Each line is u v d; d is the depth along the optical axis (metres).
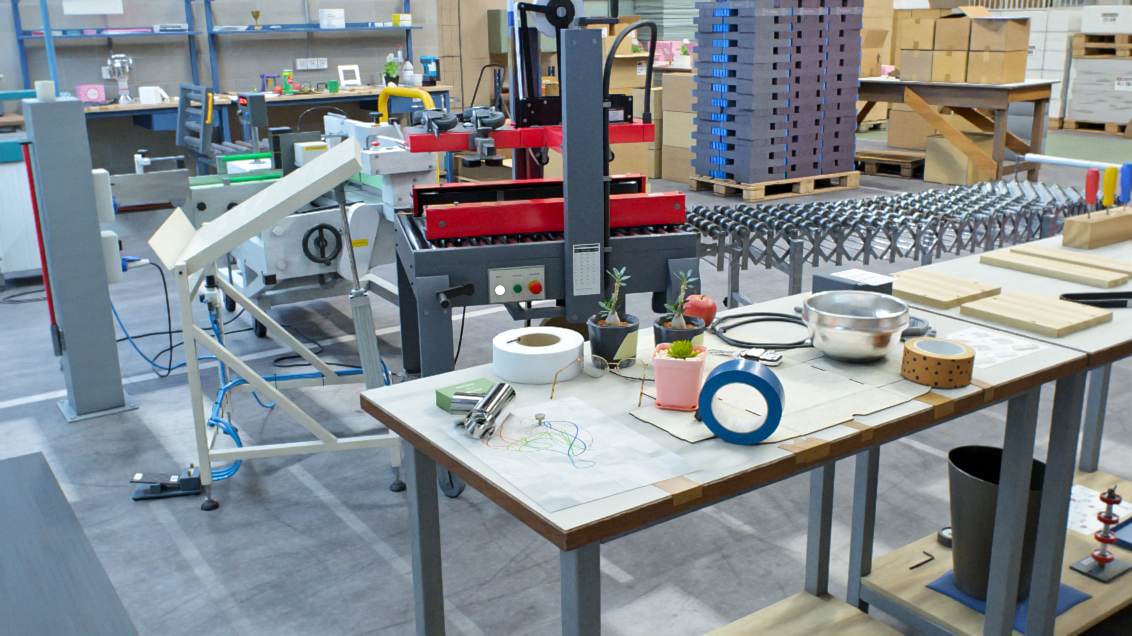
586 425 1.575
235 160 4.869
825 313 1.786
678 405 1.621
